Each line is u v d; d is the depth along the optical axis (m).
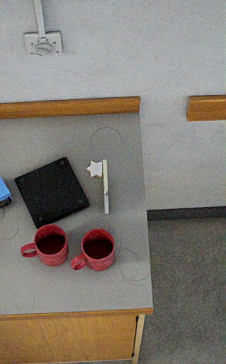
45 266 2.037
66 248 1.982
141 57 1.962
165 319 2.895
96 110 2.175
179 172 2.642
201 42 1.911
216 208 2.953
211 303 2.917
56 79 2.040
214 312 2.904
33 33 1.827
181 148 2.469
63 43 1.885
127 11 1.776
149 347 2.856
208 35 1.883
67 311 1.993
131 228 2.075
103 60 1.967
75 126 2.186
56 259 1.985
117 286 2.017
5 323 2.125
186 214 2.995
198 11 1.788
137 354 2.645
